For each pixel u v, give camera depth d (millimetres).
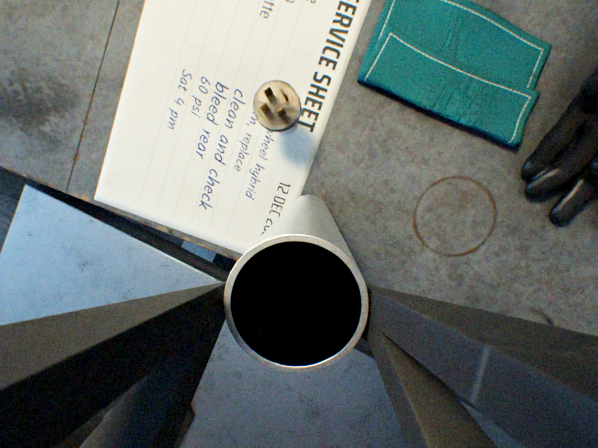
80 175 343
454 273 335
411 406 64
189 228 344
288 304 132
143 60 322
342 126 321
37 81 332
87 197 345
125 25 319
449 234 329
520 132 300
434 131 317
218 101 324
